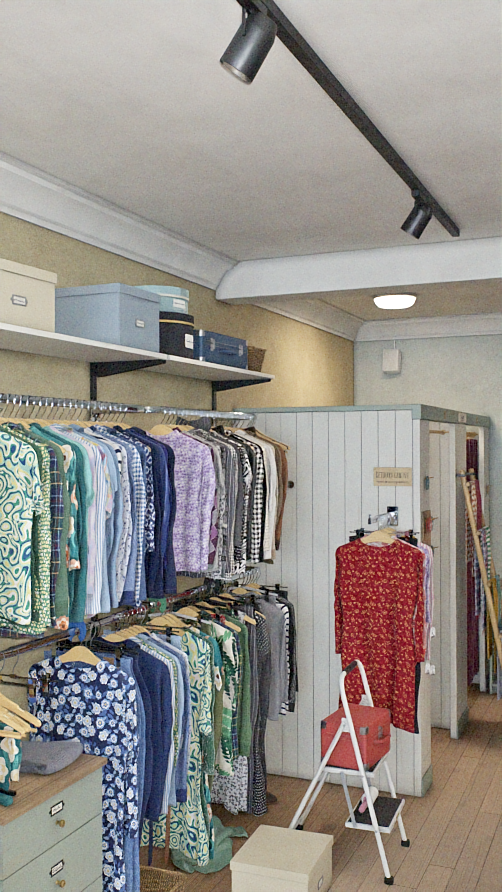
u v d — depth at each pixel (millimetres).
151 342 3593
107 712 3196
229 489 3892
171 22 2134
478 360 7005
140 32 2184
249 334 5404
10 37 2208
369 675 4543
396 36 2211
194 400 4723
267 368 5667
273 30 1927
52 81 2475
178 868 3943
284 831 3848
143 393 4232
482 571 5610
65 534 2757
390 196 3632
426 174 3339
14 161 3131
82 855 3012
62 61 2347
